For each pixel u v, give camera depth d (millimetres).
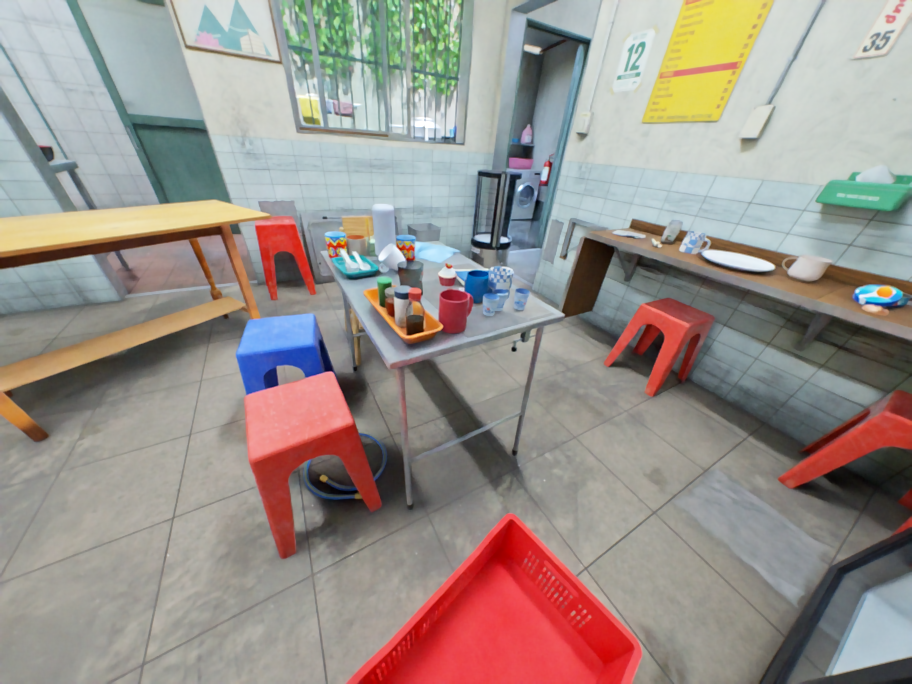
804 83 1256
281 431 823
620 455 1374
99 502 1069
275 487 819
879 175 1118
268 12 1879
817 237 1316
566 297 2081
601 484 1247
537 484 1228
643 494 1222
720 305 1666
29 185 1790
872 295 1064
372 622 848
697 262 1399
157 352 1779
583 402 1652
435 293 1019
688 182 1667
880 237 1181
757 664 830
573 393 1709
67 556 934
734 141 1473
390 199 2810
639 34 1712
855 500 1265
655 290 1944
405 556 986
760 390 1600
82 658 762
